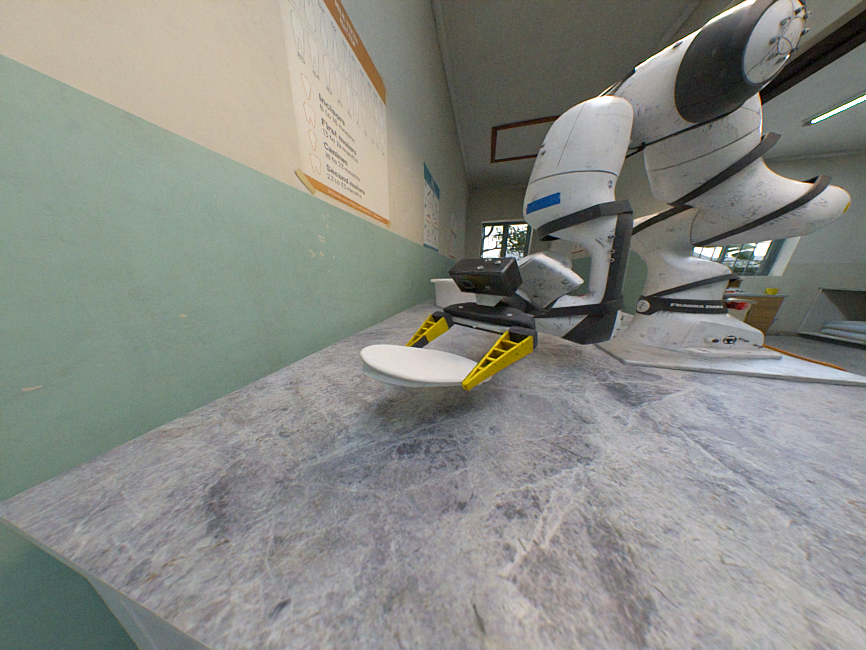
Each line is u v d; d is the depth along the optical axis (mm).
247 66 326
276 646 90
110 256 223
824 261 2572
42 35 181
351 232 609
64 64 191
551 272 223
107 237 221
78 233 205
